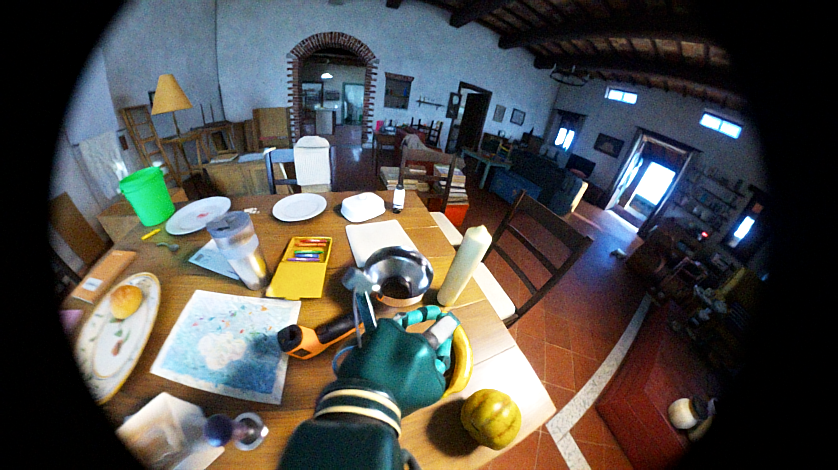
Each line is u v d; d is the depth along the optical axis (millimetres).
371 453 52
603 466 312
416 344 128
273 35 2437
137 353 124
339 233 575
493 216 2482
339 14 2610
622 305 1295
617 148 3643
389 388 102
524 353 956
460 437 193
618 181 3770
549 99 5182
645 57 1644
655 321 895
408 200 835
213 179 1569
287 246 486
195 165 2134
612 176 3924
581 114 4414
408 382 107
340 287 413
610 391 628
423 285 398
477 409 187
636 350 802
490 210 2629
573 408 628
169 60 1189
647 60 1617
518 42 3211
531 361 908
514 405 185
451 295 384
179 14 956
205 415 130
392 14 2881
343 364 121
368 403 83
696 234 1795
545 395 243
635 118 2968
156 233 373
